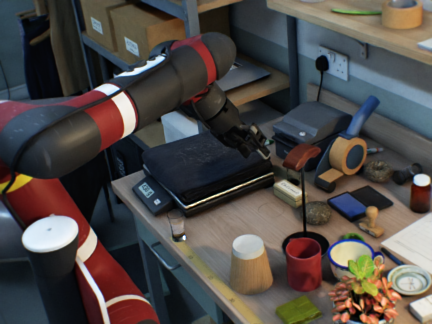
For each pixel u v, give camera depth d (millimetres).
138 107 996
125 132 997
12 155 913
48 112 915
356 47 2010
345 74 2088
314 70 2245
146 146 2799
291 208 1782
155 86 1025
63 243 923
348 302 1237
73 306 977
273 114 2474
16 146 902
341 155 1812
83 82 3400
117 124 971
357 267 1263
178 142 1982
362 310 1241
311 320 1405
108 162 3429
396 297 1283
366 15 1713
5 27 4723
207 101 1311
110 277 1194
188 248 1673
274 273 1555
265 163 1874
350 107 2103
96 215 3481
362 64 2012
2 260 2738
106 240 3274
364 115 1830
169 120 2522
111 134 967
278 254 1616
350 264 1234
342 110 2147
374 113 2026
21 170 924
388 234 1639
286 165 1467
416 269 1484
